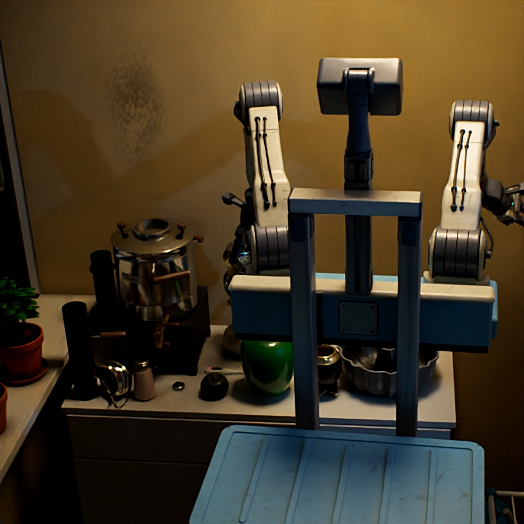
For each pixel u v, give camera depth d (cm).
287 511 181.2
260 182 214.9
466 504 181.0
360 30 255.9
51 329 284.2
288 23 257.4
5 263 295.8
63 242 294.1
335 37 257.4
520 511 316.6
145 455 269.7
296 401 207.1
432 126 264.7
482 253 204.7
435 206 274.6
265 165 217.5
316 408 210.0
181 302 271.7
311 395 205.8
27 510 293.7
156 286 266.7
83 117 275.9
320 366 258.6
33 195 288.5
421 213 184.8
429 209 275.2
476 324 200.4
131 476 273.2
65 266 297.6
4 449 236.8
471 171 213.9
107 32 264.4
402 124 265.5
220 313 298.2
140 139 276.7
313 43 258.8
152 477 272.5
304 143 271.2
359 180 190.4
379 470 190.3
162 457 269.3
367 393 265.9
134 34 263.7
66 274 298.8
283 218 213.3
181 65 265.8
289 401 264.3
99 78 270.3
